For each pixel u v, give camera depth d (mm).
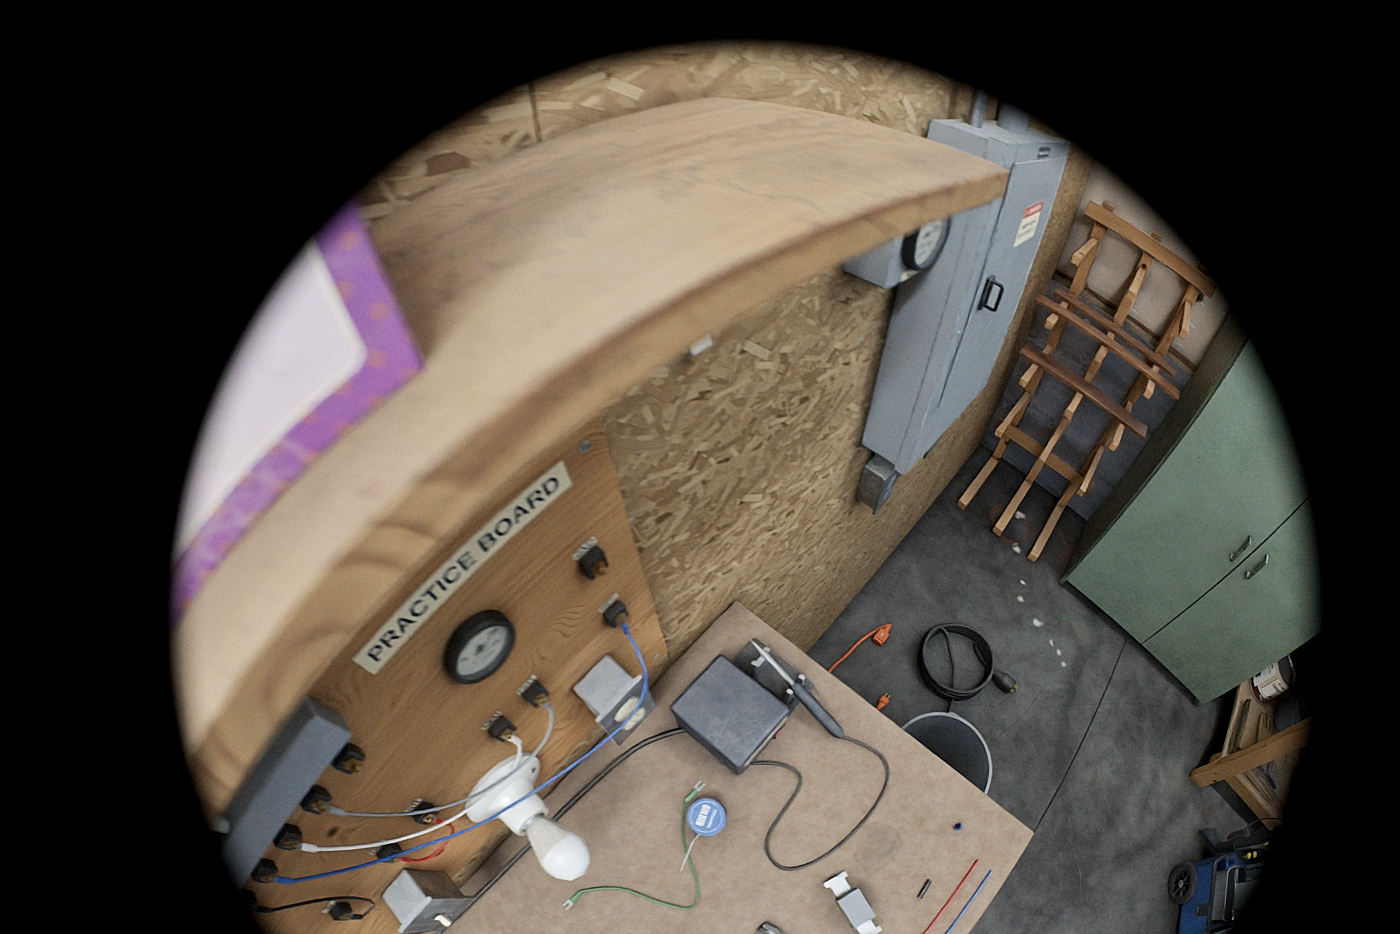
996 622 1886
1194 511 1248
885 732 808
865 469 1021
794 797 764
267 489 75
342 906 397
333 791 330
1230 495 1100
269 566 72
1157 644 1706
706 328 116
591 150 163
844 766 786
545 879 704
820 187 133
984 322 687
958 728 1401
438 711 405
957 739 1443
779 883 712
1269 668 1435
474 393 87
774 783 775
